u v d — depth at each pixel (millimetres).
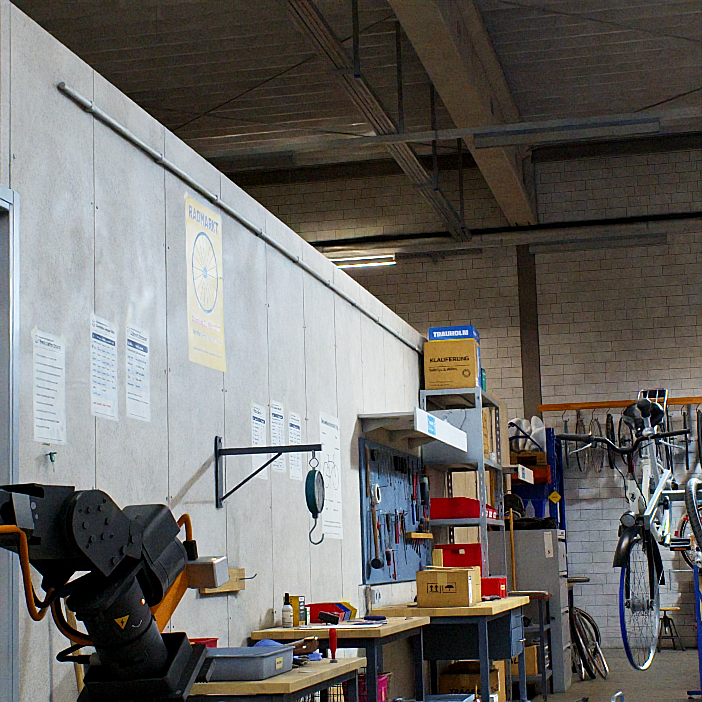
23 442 3837
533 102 16400
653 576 6514
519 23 13972
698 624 10471
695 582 10512
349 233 18748
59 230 4145
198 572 1393
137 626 1294
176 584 1382
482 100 13320
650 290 17849
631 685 12559
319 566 6844
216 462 5404
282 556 6228
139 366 4695
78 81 4345
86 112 4391
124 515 1286
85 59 14552
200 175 5433
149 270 4843
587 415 17817
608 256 18011
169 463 4920
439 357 9760
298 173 18623
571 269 18087
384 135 12490
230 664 4071
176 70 14999
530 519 12392
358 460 7803
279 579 6161
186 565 1397
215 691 3995
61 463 4064
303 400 6734
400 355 9180
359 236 18716
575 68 15381
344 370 7602
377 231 18673
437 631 8774
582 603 17546
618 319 17886
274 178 18683
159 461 4828
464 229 17587
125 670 1305
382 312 8697
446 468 10548
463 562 9583
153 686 1303
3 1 3876
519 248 18253
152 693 1307
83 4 13235
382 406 8525
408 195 18648
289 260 6636
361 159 18385
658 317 17791
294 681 4005
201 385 5300
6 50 3876
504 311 18196
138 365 4686
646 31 13680
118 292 4559
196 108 16244
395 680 8423
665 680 12942
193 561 1398
